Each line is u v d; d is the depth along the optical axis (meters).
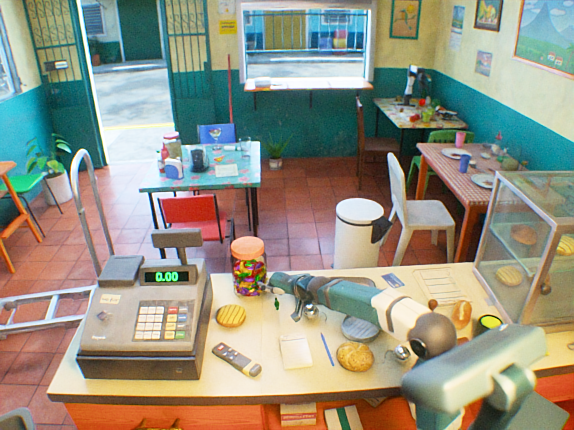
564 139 2.425
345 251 2.673
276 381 1.099
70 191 4.164
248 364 1.128
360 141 4.244
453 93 4.095
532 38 2.656
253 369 1.113
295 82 4.505
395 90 4.698
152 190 2.616
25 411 1.023
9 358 2.252
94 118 4.654
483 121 3.507
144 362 1.043
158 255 3.247
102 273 1.202
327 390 1.070
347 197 4.112
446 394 0.437
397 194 2.895
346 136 4.958
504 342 0.498
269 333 1.261
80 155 1.926
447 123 3.824
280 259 3.195
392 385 1.077
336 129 4.908
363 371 1.124
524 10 2.709
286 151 5.017
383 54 4.483
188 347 1.061
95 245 3.375
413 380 0.480
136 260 1.263
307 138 4.947
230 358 1.144
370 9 4.147
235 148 3.156
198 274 1.240
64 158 4.700
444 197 4.102
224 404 1.072
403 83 4.659
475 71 3.571
